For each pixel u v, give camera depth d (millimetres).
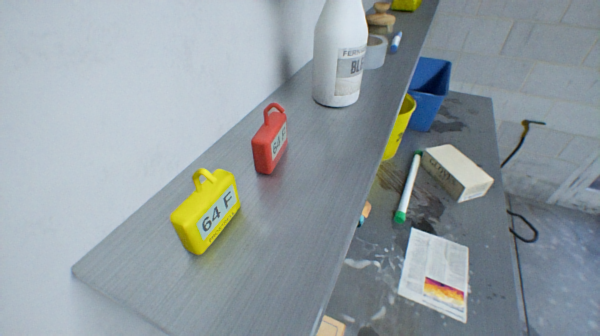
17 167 210
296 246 283
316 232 296
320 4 638
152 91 298
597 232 1923
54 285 260
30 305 245
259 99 507
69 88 226
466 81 1852
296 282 255
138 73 278
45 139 221
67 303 277
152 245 285
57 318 272
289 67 583
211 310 237
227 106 426
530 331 1460
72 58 222
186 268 266
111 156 276
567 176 1944
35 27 197
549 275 1691
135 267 267
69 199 251
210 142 412
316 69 470
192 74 343
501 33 1621
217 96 398
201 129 386
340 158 389
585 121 1706
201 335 222
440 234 885
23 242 227
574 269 1720
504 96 1810
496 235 881
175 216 244
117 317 342
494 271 791
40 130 216
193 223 246
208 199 260
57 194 240
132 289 251
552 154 1899
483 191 985
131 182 306
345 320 695
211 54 363
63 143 234
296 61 606
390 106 498
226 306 239
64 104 226
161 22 285
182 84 333
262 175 363
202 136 392
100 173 270
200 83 360
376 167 376
